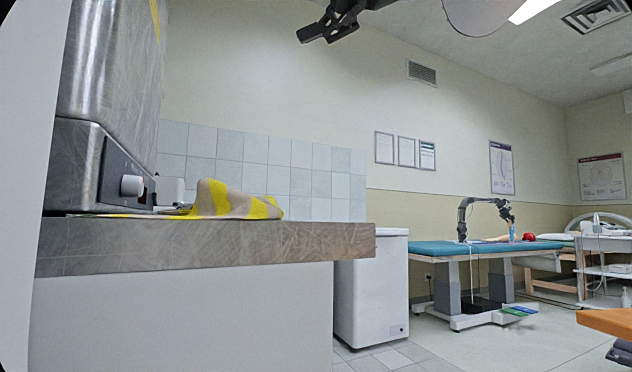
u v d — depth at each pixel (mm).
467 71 3467
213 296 163
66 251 135
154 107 429
